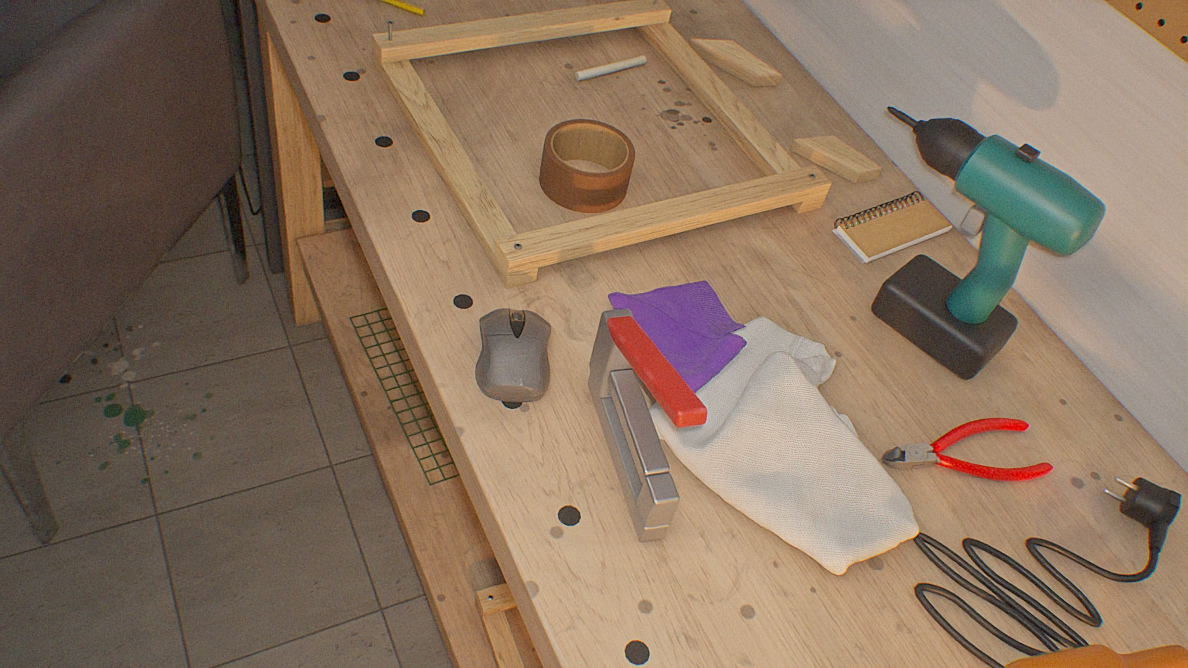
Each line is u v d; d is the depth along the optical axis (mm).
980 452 893
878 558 801
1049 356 991
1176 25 813
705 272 993
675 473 824
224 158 1784
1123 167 909
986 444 900
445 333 886
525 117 1115
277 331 1996
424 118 1056
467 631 1386
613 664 706
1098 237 950
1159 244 894
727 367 893
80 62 1333
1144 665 619
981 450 894
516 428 829
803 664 729
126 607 1578
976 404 931
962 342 924
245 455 1795
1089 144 936
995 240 868
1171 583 830
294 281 1916
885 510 812
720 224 1046
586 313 929
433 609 1473
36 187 1305
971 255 1078
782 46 1306
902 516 811
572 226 953
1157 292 907
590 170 1071
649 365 725
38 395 1456
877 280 1026
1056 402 950
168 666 1528
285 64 1164
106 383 1850
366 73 1122
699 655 721
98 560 1622
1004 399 941
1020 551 827
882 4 1137
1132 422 948
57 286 1412
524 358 840
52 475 1709
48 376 1463
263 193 1928
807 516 792
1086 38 914
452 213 991
